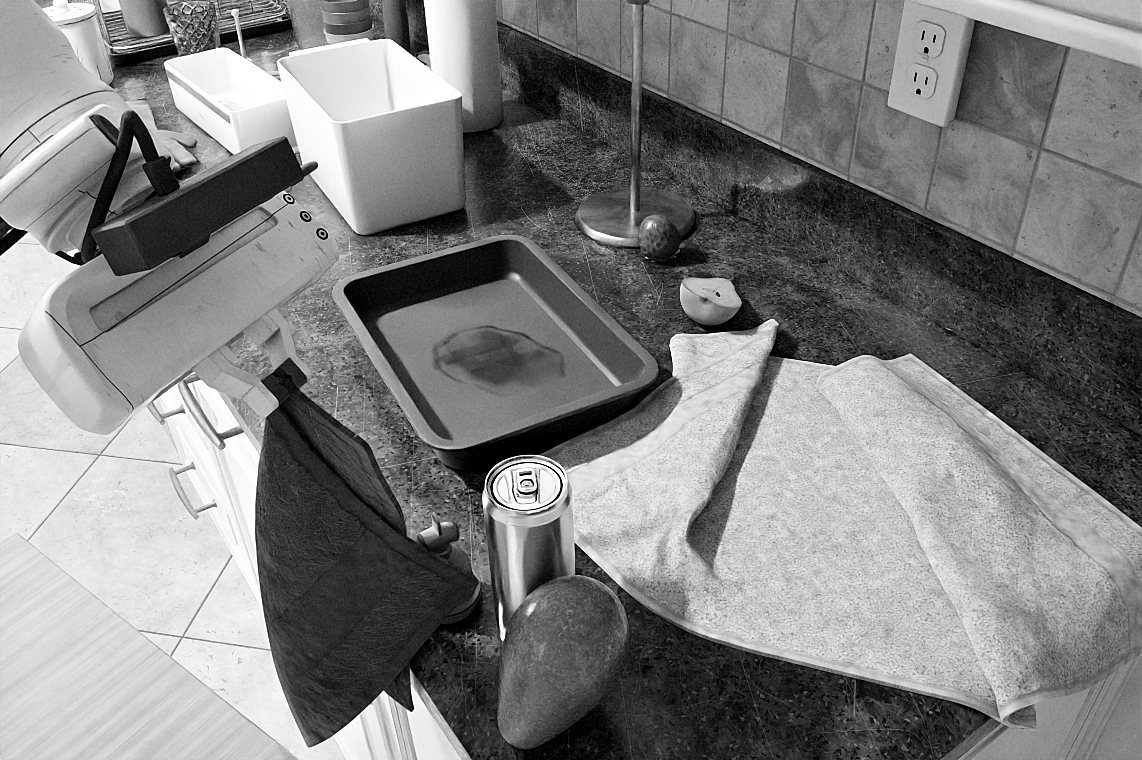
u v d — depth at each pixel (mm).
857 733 627
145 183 537
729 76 1140
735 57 1121
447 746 838
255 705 1710
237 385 555
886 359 955
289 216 613
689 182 1259
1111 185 804
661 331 1003
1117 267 826
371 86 1345
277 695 1725
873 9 938
